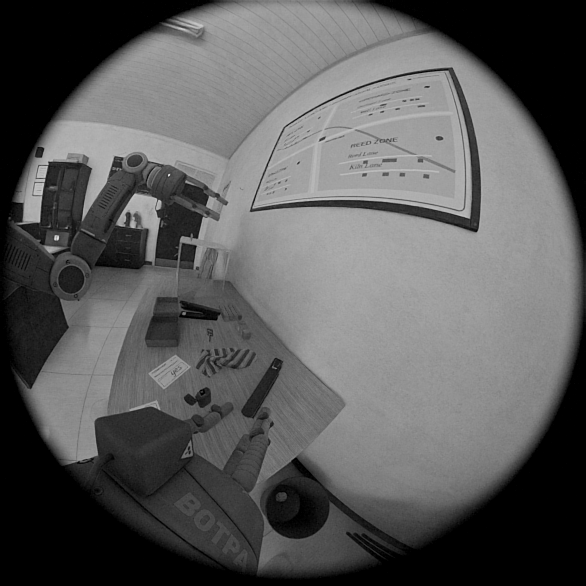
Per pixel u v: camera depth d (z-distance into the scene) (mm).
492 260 117
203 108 890
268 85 637
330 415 282
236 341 471
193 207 281
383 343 296
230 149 2050
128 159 123
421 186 218
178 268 523
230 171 1906
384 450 208
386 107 218
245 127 1393
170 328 377
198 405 208
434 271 221
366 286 344
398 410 227
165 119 885
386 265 307
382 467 185
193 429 74
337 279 411
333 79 364
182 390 222
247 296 843
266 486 293
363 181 336
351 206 369
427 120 143
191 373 276
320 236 465
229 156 2334
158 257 2364
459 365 152
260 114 1110
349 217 385
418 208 228
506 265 91
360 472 222
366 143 309
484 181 96
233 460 78
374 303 325
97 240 127
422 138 178
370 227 337
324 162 445
